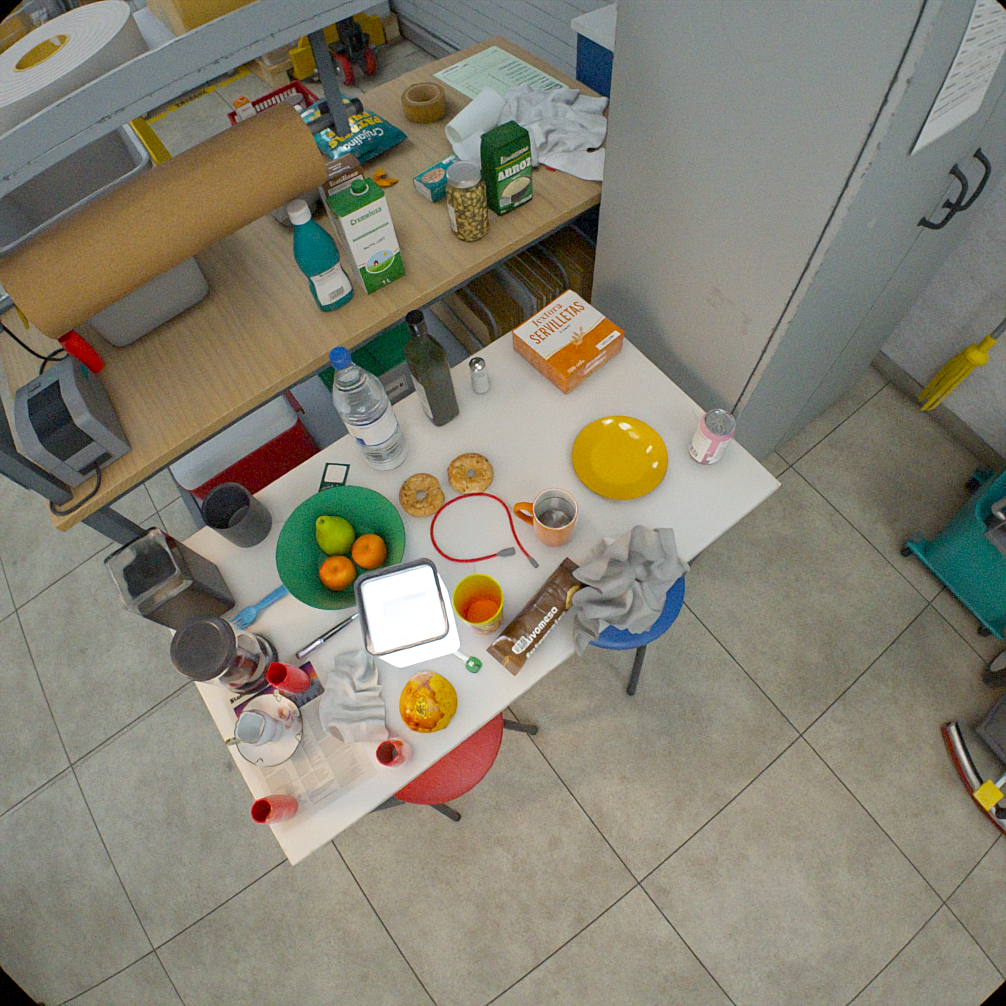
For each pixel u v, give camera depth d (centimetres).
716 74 77.6
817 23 61.4
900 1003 127.7
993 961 128.1
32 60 62.3
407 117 137.3
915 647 166.7
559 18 216.2
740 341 108.1
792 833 148.8
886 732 157.6
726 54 74.2
